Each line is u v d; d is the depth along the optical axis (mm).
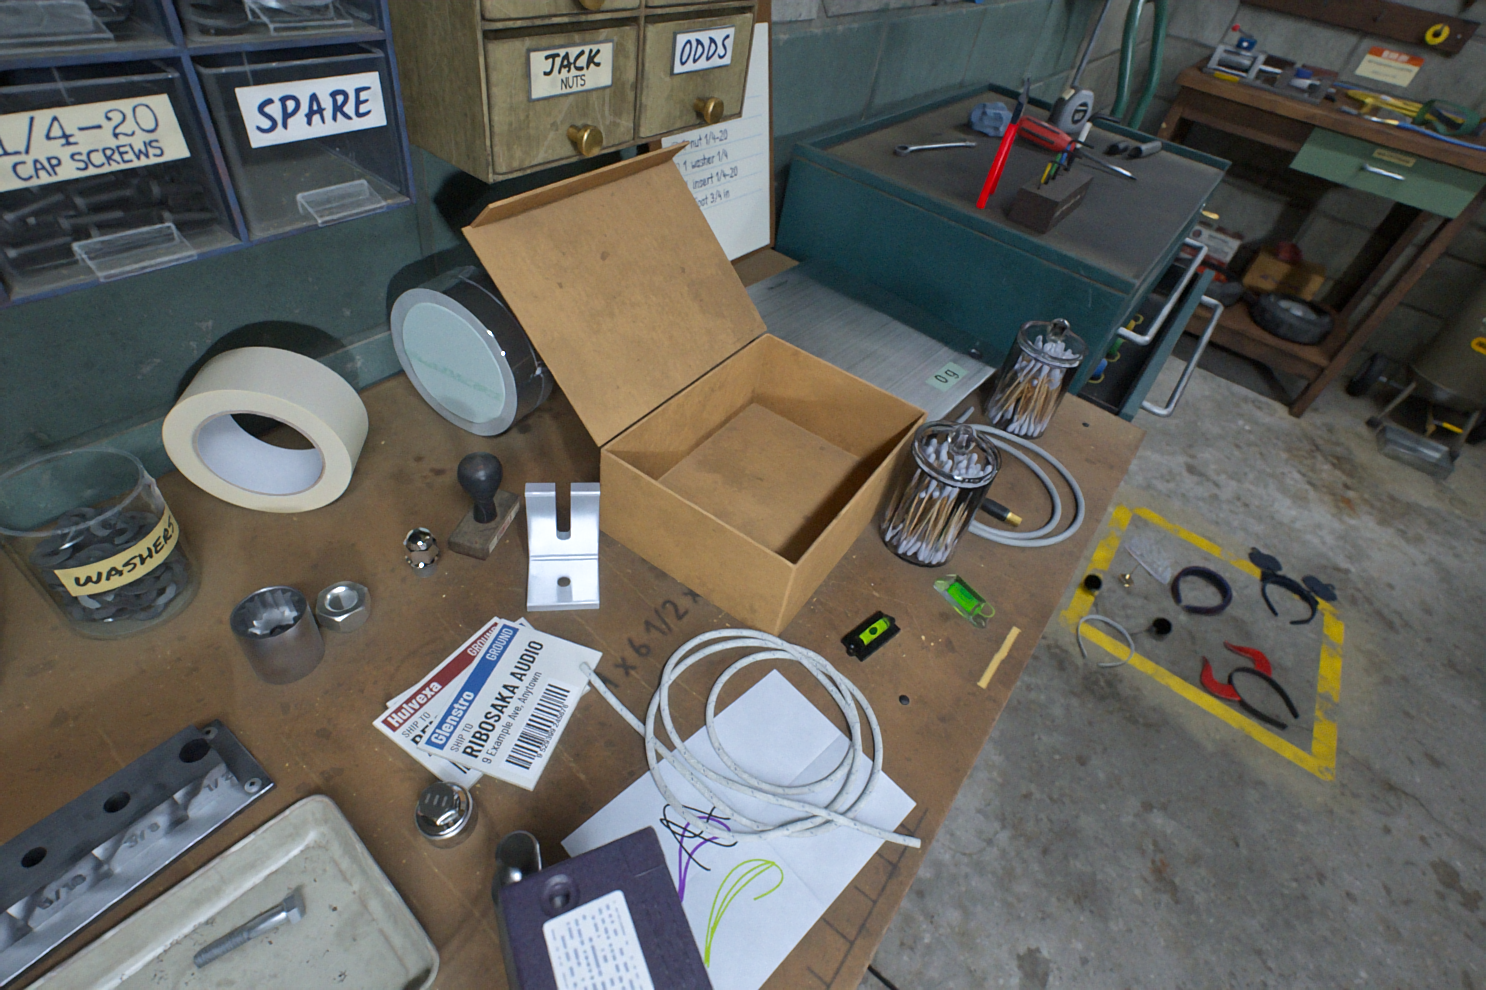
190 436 496
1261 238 2966
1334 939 1299
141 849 374
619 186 600
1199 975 1219
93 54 293
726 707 493
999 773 1430
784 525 621
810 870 424
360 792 417
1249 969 1239
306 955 356
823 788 458
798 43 960
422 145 496
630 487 537
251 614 448
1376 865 1414
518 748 443
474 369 596
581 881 281
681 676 505
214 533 530
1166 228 985
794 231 1027
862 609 573
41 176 296
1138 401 931
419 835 405
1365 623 1906
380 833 403
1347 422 2674
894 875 430
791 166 982
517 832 354
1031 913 1247
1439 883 1409
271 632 452
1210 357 2885
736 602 536
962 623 578
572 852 411
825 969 389
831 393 681
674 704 488
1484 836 1500
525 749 443
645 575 564
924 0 1175
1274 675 1726
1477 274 2649
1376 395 2868
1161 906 1291
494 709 459
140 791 372
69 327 475
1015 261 865
